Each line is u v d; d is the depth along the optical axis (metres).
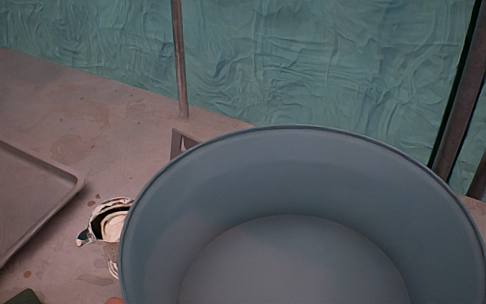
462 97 0.820
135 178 0.712
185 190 0.512
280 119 1.184
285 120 1.177
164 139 0.793
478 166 0.901
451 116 0.863
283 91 1.127
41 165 0.718
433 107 0.938
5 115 0.853
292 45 1.028
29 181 0.696
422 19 0.833
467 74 0.791
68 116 0.849
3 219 0.627
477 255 0.397
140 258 0.426
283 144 0.555
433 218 0.477
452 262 0.435
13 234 0.605
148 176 0.717
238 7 1.047
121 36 1.322
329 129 0.547
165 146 0.778
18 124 0.828
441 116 0.939
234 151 0.541
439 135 0.966
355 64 0.978
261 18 1.036
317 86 1.062
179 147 0.674
